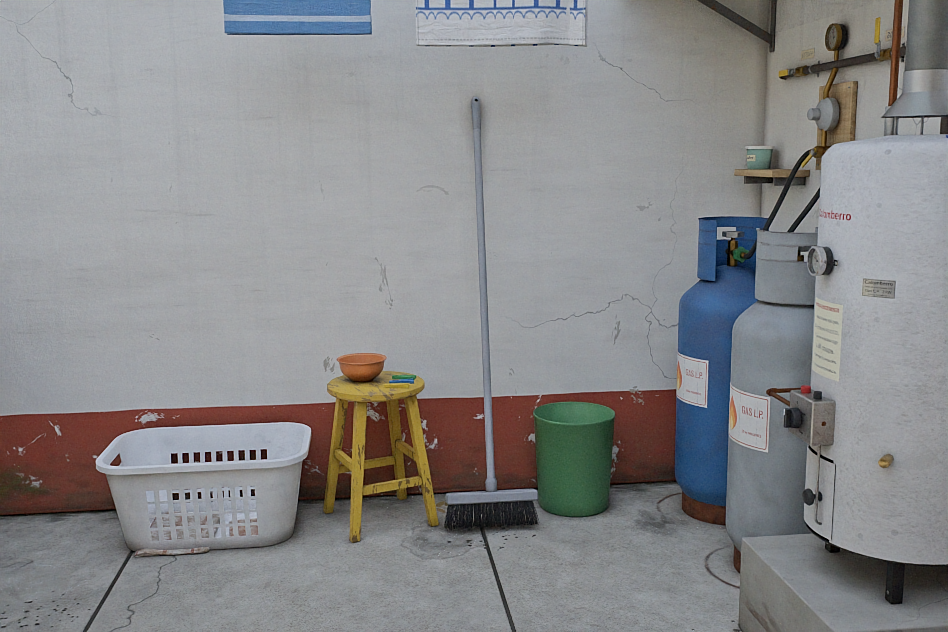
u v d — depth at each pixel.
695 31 2.909
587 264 2.991
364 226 2.890
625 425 3.094
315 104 2.814
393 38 2.809
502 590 2.375
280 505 2.629
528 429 3.058
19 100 2.717
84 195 2.781
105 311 2.843
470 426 3.034
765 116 2.972
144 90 2.752
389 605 2.298
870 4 2.340
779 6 2.849
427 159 2.879
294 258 2.882
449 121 2.868
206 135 2.793
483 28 2.505
